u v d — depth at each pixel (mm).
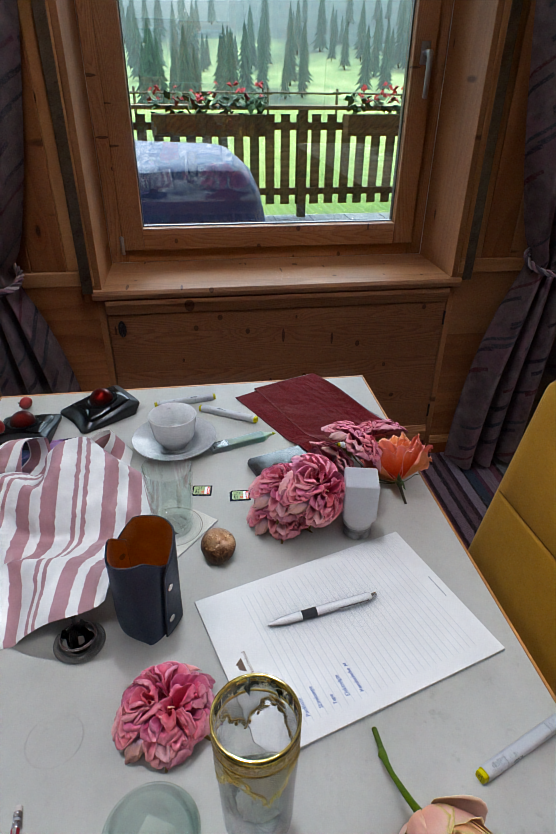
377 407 1105
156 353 1895
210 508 842
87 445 852
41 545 769
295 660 618
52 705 576
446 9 1763
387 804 501
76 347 1843
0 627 650
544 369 2050
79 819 488
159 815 491
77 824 485
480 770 514
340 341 1971
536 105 1581
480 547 884
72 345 1837
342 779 518
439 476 2139
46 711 571
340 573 727
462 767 528
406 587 708
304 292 1842
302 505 718
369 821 489
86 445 851
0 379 1666
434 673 606
